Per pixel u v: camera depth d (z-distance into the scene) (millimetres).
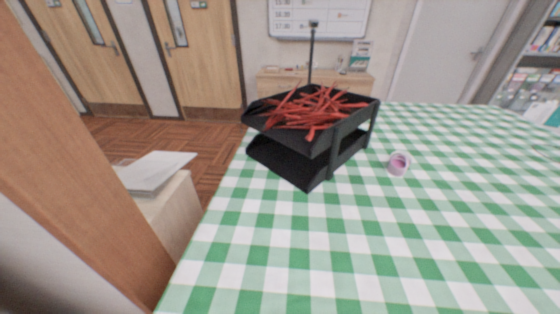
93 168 321
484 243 401
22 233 309
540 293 328
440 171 594
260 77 2156
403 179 562
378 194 512
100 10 2262
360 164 619
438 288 332
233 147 2382
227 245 391
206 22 2246
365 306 310
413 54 2328
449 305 312
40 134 253
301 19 2144
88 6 2247
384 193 515
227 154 2256
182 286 330
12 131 228
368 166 610
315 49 2312
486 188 536
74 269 377
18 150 234
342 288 330
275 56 2390
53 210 271
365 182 549
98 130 2698
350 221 441
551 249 392
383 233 417
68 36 2453
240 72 2522
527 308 310
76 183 298
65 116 279
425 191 523
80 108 3040
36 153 250
